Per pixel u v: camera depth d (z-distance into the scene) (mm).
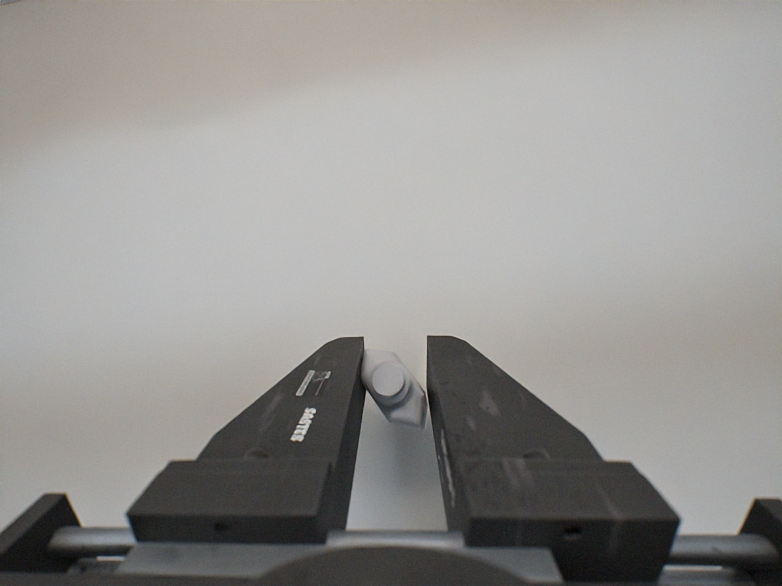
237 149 262
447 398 96
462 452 76
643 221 188
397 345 180
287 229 223
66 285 231
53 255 244
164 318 208
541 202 203
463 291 187
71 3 414
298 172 242
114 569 69
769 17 237
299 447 80
